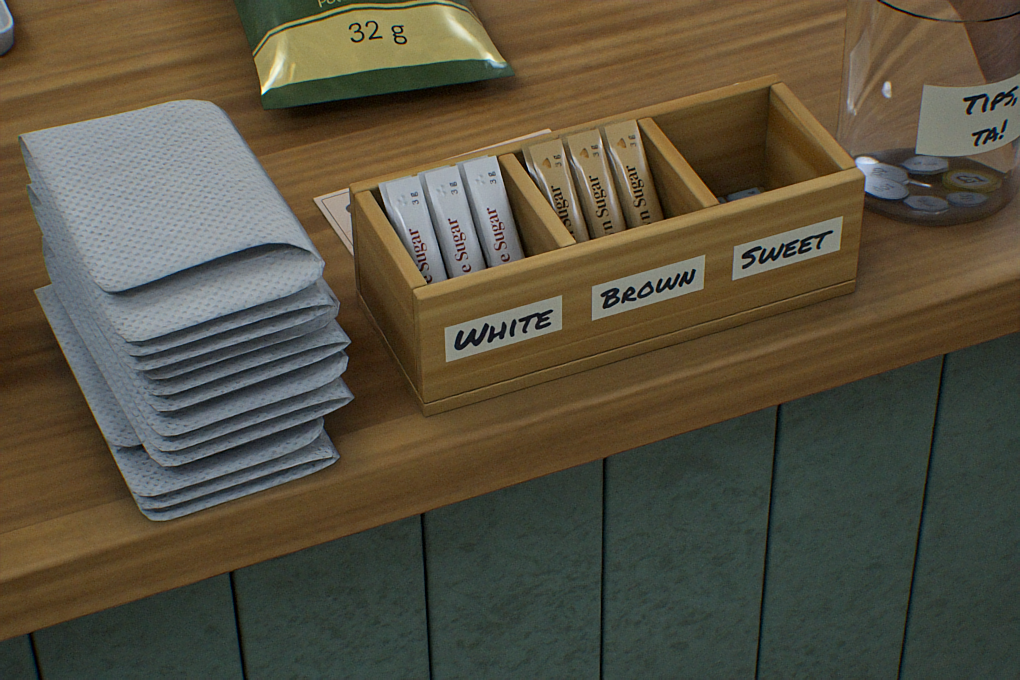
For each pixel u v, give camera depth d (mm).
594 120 1221
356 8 1234
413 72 1227
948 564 1315
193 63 1267
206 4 1311
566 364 1064
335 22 1229
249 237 965
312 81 1214
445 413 1051
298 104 1207
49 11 1308
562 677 1240
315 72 1214
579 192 1086
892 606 1319
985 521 1304
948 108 1099
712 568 1233
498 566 1165
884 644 1339
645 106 1230
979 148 1117
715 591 1246
